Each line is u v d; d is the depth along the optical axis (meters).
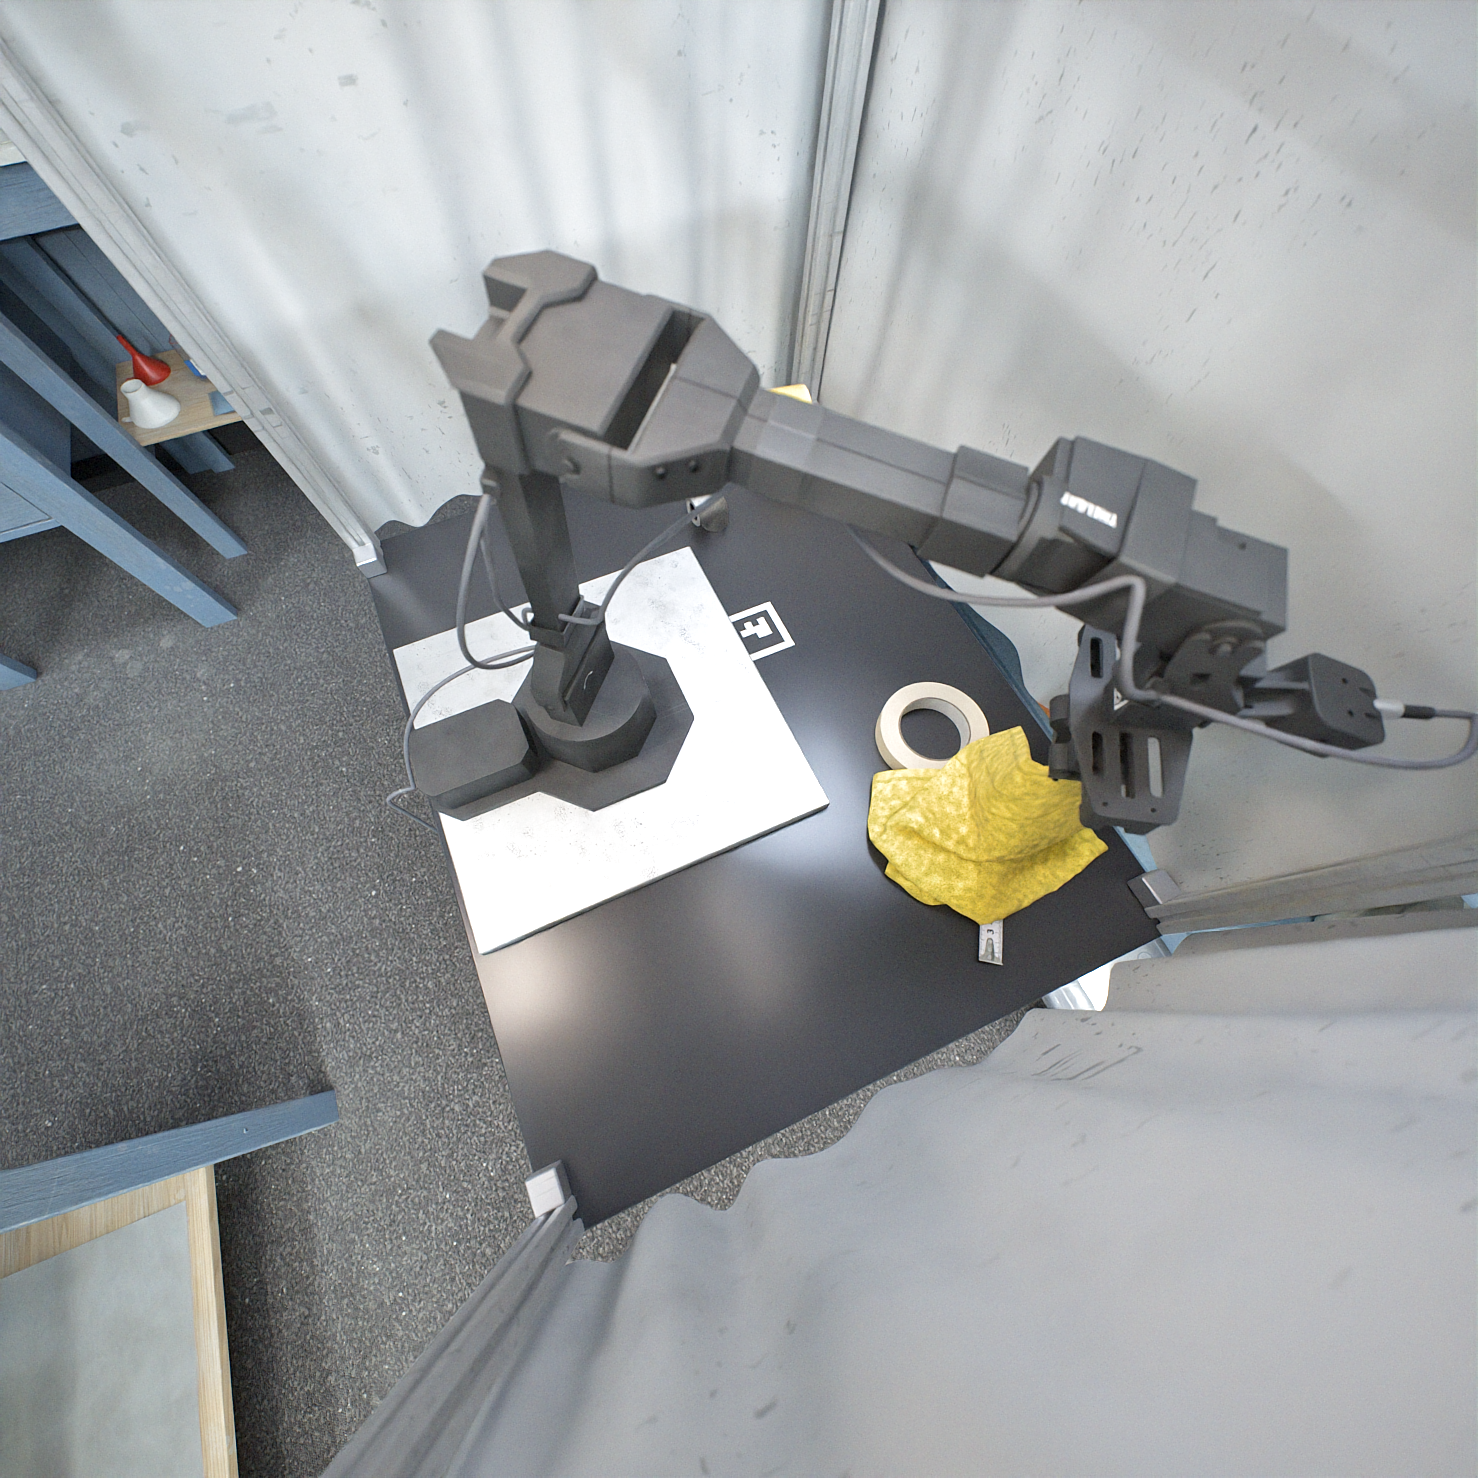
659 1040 0.563
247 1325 1.117
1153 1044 0.398
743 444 0.257
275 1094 1.261
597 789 0.633
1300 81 0.317
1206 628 0.257
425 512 0.797
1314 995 0.380
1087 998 1.229
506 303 0.273
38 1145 1.231
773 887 0.616
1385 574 0.371
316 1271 1.146
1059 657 0.634
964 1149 0.368
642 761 0.645
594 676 0.572
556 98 0.517
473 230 0.573
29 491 1.255
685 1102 0.543
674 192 0.602
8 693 1.636
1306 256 0.347
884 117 0.566
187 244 0.501
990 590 0.701
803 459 0.257
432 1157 1.215
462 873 0.610
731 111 0.581
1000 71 0.452
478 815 0.633
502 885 0.605
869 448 0.264
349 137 0.481
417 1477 0.237
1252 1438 0.154
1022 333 0.535
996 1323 0.228
